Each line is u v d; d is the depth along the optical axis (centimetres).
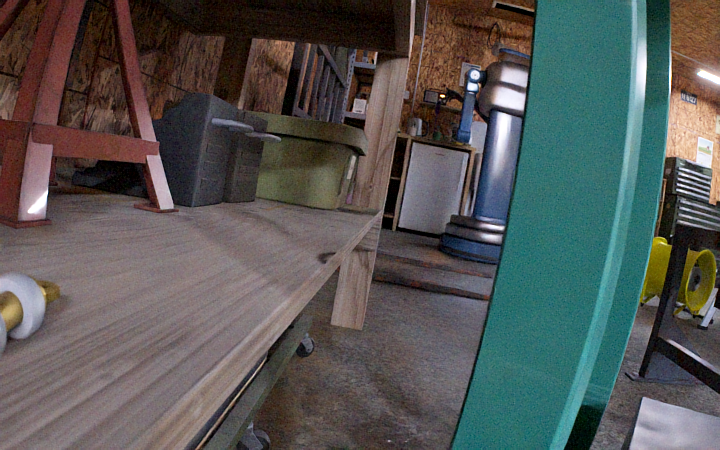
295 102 165.6
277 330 21.4
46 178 27.5
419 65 484.0
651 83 38.5
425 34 482.4
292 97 164.3
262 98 203.1
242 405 56.2
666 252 220.0
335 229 57.6
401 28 95.3
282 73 224.5
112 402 9.8
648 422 30.0
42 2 61.7
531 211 13.2
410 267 242.1
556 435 12.1
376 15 112.3
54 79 28.5
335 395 82.4
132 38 40.0
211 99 51.9
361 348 110.4
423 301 170.7
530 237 13.2
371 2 103.5
